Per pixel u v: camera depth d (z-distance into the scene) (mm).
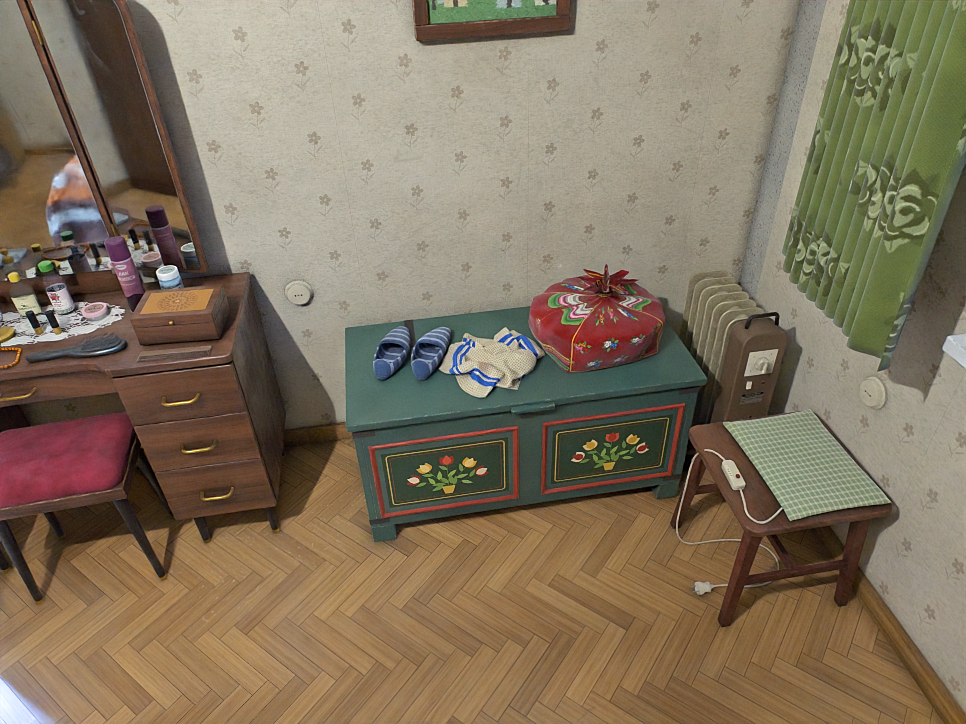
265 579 2032
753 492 1716
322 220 2014
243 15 1673
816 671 1755
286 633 1889
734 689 1725
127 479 1837
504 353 1949
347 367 2018
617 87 1925
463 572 2029
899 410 1684
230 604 1967
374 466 1928
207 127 1811
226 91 1767
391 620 1910
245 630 1900
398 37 1758
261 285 2105
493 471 2025
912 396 1634
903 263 1280
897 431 1700
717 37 1889
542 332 1973
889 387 1709
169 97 1754
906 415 1662
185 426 1814
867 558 1878
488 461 1997
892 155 1260
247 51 1721
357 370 2005
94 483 1771
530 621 1894
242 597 1984
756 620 1874
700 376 1932
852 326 1400
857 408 1841
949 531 1572
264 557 2095
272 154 1879
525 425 1938
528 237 2158
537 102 1914
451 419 1879
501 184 2039
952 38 1079
